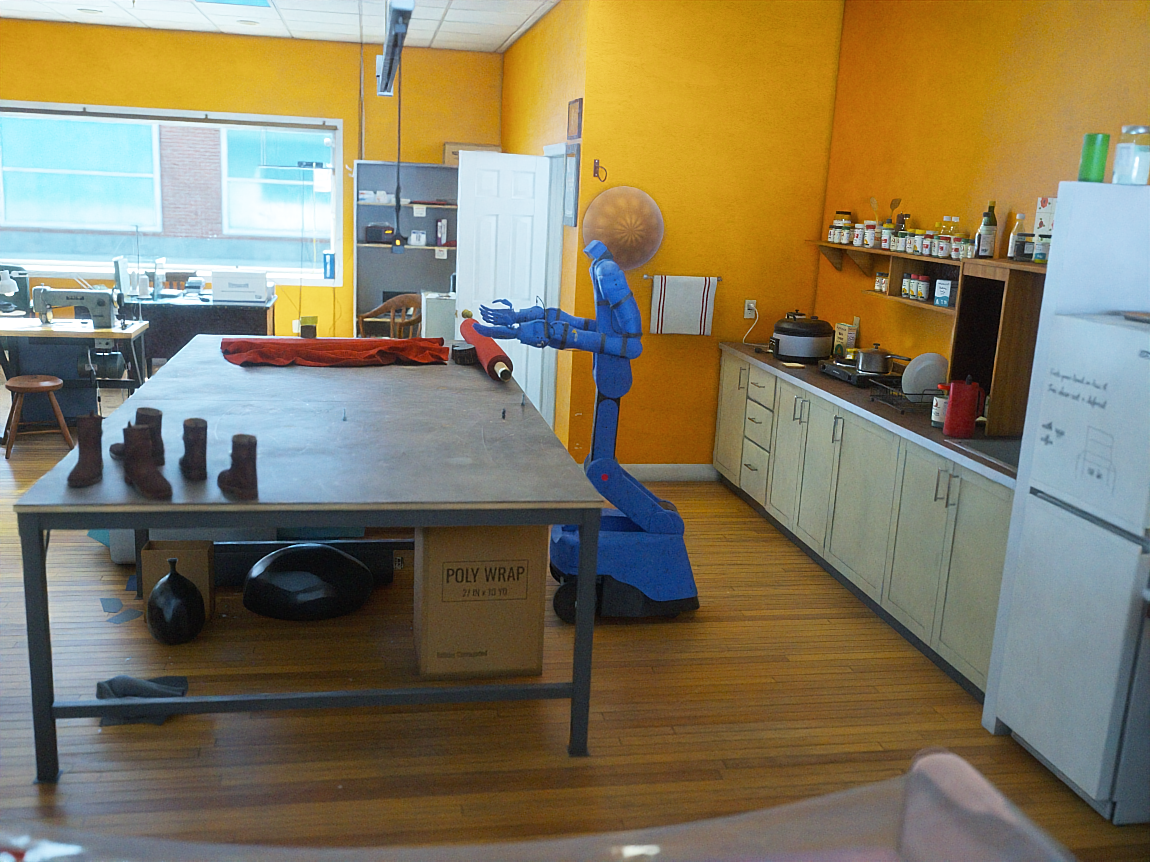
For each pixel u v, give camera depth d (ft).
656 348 21.972
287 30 30.233
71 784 10.542
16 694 12.269
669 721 12.369
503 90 32.884
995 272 14.086
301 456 12.054
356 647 13.923
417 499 10.637
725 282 21.914
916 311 18.227
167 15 28.388
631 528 15.925
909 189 18.484
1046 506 11.301
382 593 15.781
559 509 10.887
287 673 13.105
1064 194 11.191
